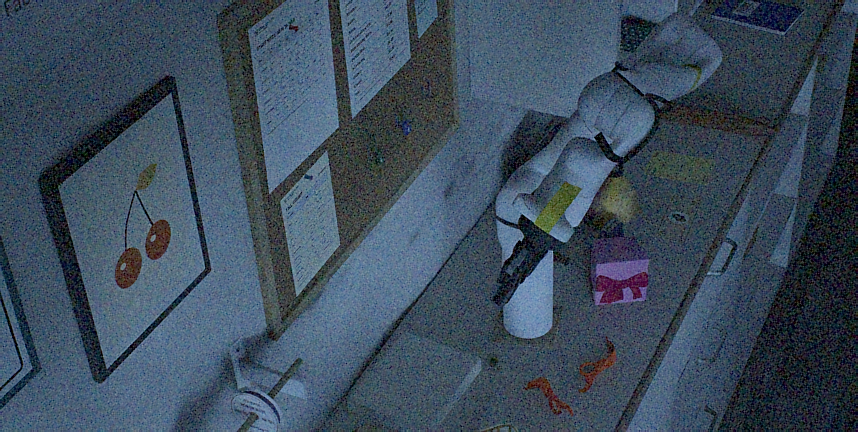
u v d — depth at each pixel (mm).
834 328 3747
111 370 1645
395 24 2149
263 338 2018
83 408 1637
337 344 2262
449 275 2586
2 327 1438
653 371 2342
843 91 4098
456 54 2391
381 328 2415
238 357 1951
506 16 2392
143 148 1598
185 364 1831
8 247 1442
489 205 2777
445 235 2593
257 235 1902
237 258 1893
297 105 1921
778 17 3336
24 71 1368
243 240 1896
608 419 2245
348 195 2141
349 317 2280
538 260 1822
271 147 1882
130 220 1608
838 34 3846
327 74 1981
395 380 2309
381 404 2263
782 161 3335
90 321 1582
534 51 2407
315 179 2023
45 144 1458
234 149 1818
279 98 1870
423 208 2462
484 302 2514
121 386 1701
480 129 2630
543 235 1787
